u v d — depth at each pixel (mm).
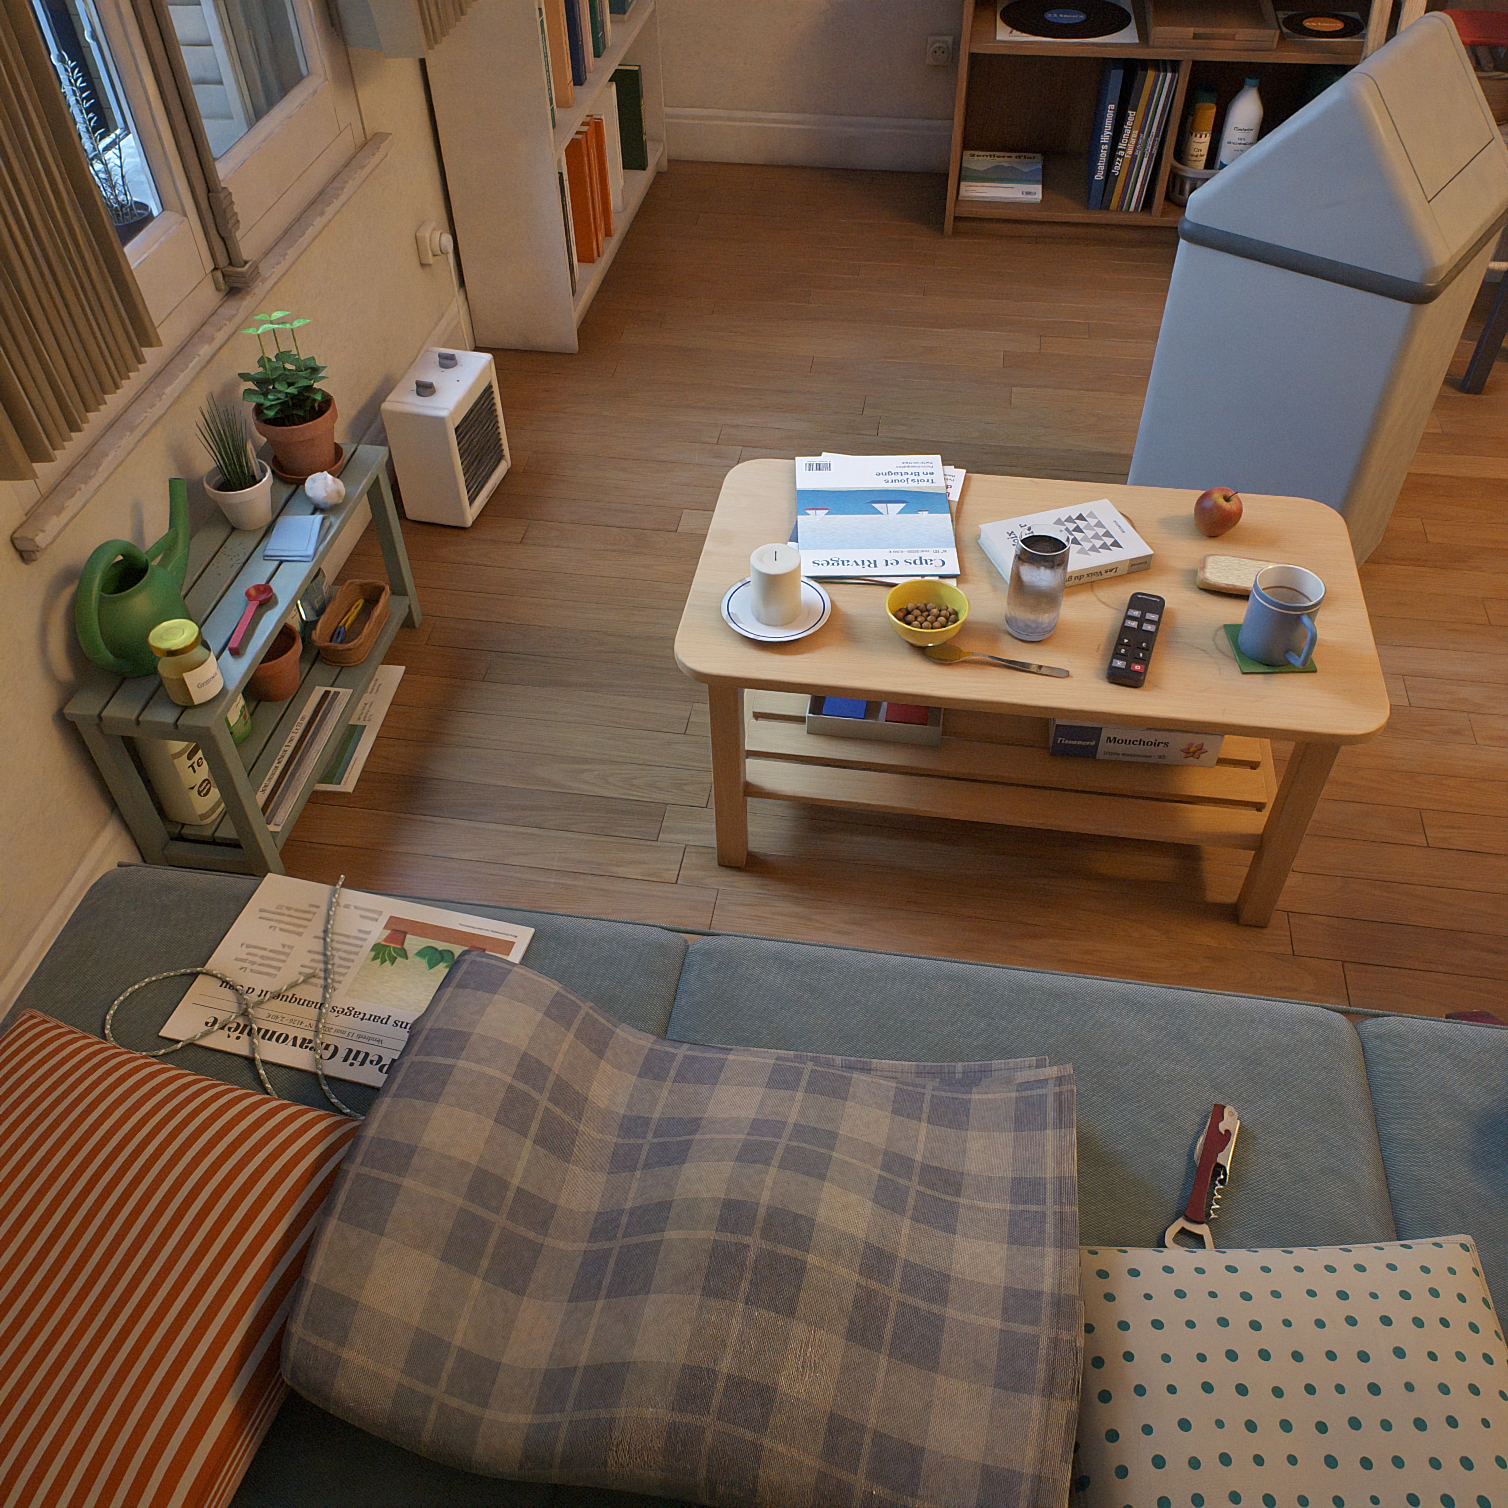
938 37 3446
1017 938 1880
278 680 2092
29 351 1371
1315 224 1913
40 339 1398
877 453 2733
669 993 1305
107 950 1339
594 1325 963
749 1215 989
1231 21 3141
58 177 1391
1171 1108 1201
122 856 1900
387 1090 1079
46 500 1679
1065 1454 894
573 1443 920
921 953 1864
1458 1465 902
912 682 1656
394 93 2554
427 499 2530
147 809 1887
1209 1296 987
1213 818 1838
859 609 1756
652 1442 910
